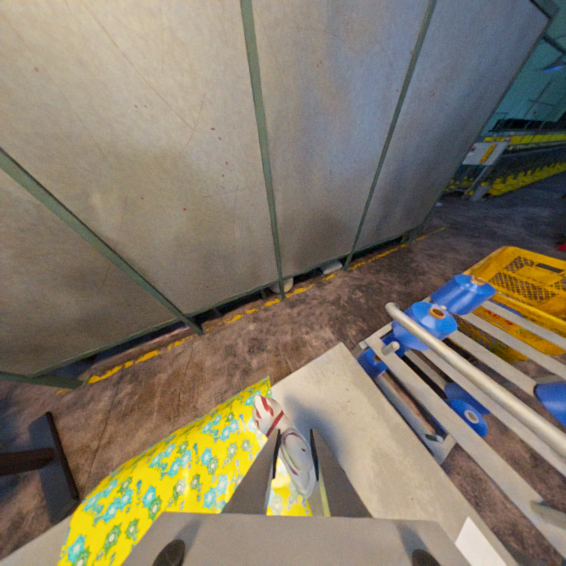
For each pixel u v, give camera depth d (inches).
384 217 62.26
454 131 50.40
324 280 70.35
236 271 42.93
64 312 29.17
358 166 40.76
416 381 18.35
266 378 16.27
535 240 89.72
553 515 10.77
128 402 38.03
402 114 37.50
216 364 44.06
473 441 14.48
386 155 42.99
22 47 14.34
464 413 25.16
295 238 45.92
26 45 14.37
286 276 54.94
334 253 61.01
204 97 21.29
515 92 233.27
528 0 34.95
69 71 15.99
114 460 30.75
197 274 37.69
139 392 39.57
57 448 31.61
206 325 54.37
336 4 21.81
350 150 36.79
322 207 43.52
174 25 17.15
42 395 39.98
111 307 32.74
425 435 27.42
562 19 189.50
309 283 69.21
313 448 3.84
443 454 25.70
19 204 19.49
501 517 24.34
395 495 9.48
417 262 77.97
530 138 170.97
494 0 31.50
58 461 30.07
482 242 90.57
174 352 47.31
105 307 32.16
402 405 30.77
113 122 19.09
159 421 35.02
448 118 45.57
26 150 17.52
